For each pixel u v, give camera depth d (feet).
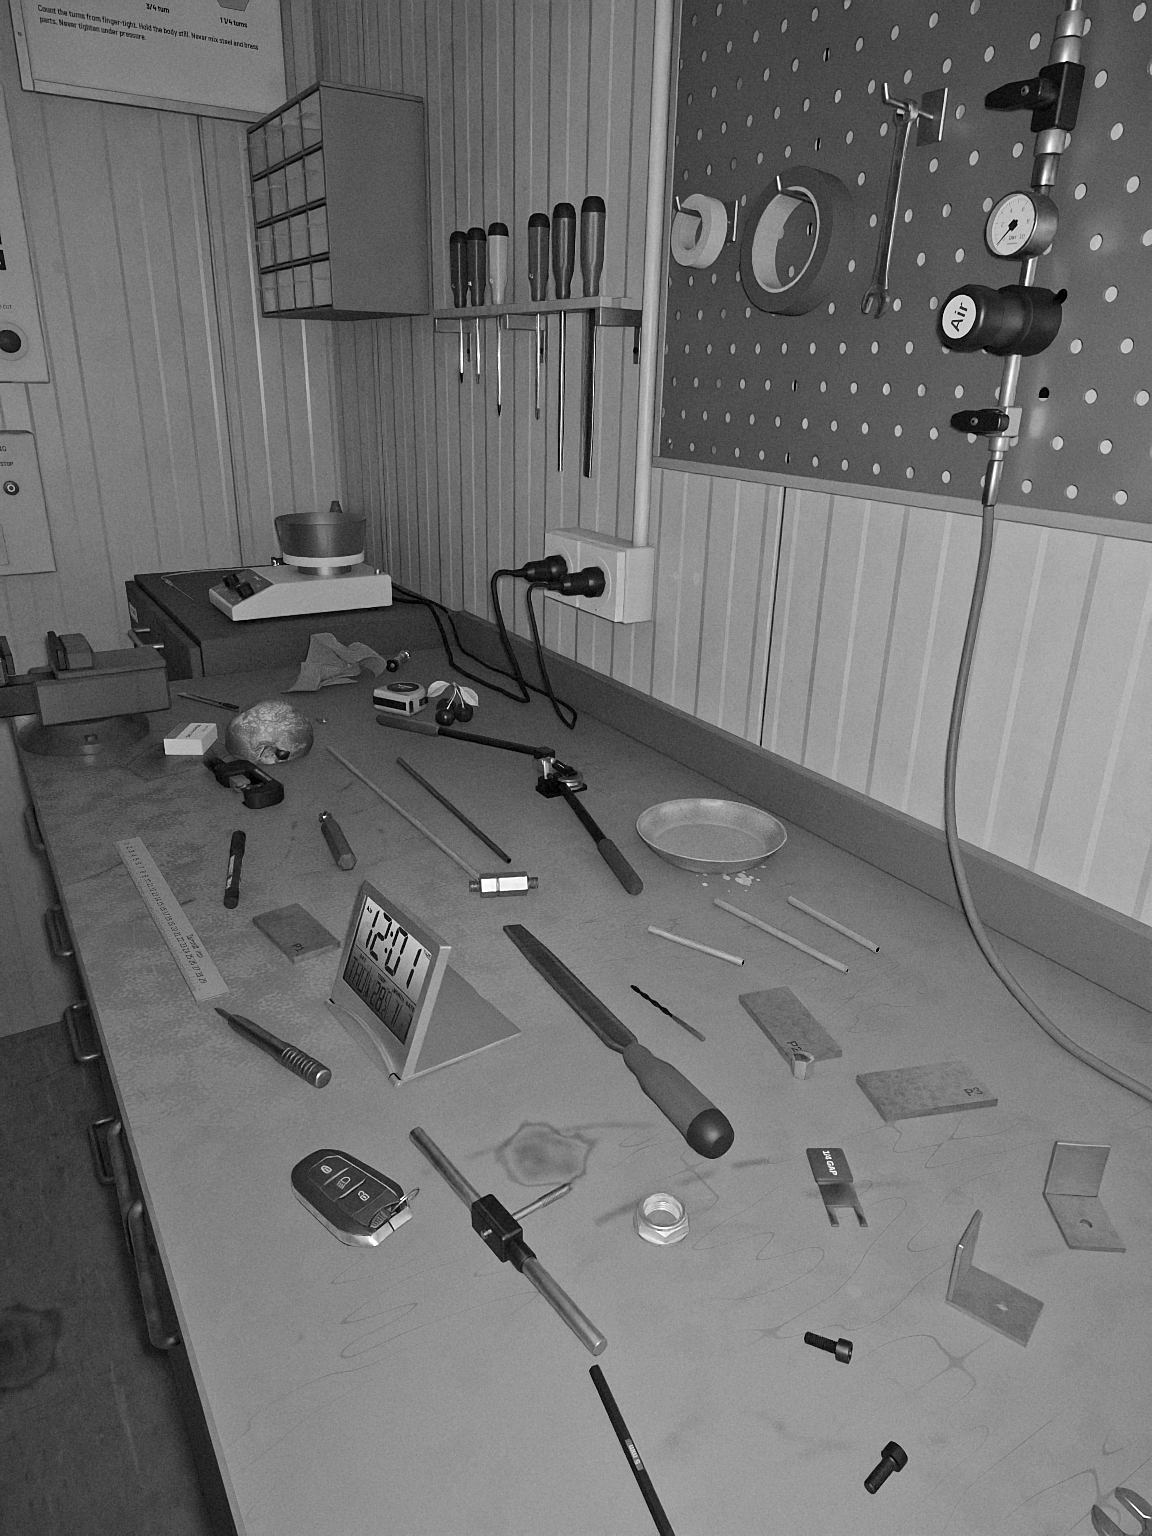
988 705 2.804
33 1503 4.152
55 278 5.745
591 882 3.061
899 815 3.098
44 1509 4.132
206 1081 2.173
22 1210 5.577
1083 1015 2.476
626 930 2.803
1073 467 2.407
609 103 3.757
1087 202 2.270
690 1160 1.989
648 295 3.662
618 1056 2.286
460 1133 2.044
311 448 6.796
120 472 6.240
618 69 3.679
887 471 2.878
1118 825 2.538
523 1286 1.706
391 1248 1.773
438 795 3.608
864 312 2.690
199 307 6.173
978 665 2.809
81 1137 6.111
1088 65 2.217
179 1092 2.139
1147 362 2.221
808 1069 2.216
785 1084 2.209
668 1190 1.914
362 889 2.388
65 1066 6.720
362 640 5.421
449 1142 2.019
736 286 3.265
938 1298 1.703
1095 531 2.385
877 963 2.675
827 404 3.025
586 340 3.923
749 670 3.643
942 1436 1.481
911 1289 1.719
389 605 5.681
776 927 2.837
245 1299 1.670
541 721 4.455
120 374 6.069
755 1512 1.376
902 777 3.116
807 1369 1.576
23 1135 6.115
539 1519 1.361
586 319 3.903
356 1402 1.508
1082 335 2.333
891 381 2.812
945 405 2.677
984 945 2.552
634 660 4.265
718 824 3.440
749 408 3.313
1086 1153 1.875
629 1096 2.160
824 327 2.983
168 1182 1.904
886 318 2.789
